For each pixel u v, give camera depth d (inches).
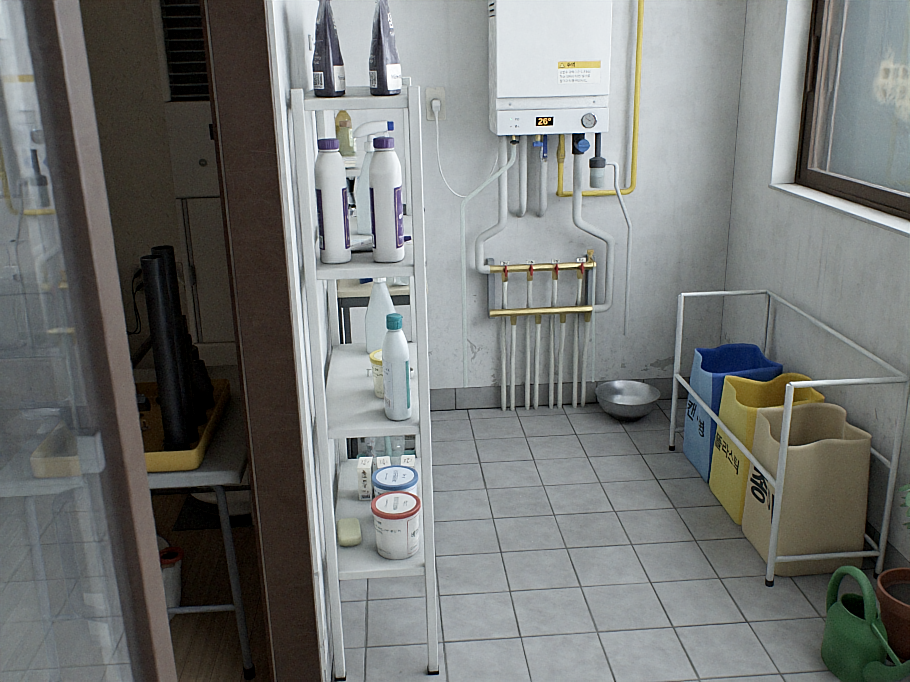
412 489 85.83
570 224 136.24
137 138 127.46
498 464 125.35
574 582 97.42
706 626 89.57
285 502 71.98
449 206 133.97
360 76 127.10
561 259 137.89
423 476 76.98
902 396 90.08
